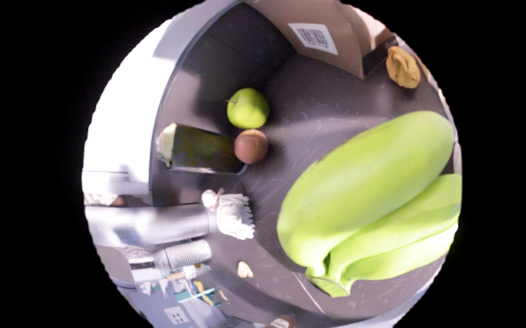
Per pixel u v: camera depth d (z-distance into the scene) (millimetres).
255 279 238
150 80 91
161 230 241
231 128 288
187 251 318
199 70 140
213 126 254
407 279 63
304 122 182
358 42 58
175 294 1044
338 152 55
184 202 401
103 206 135
